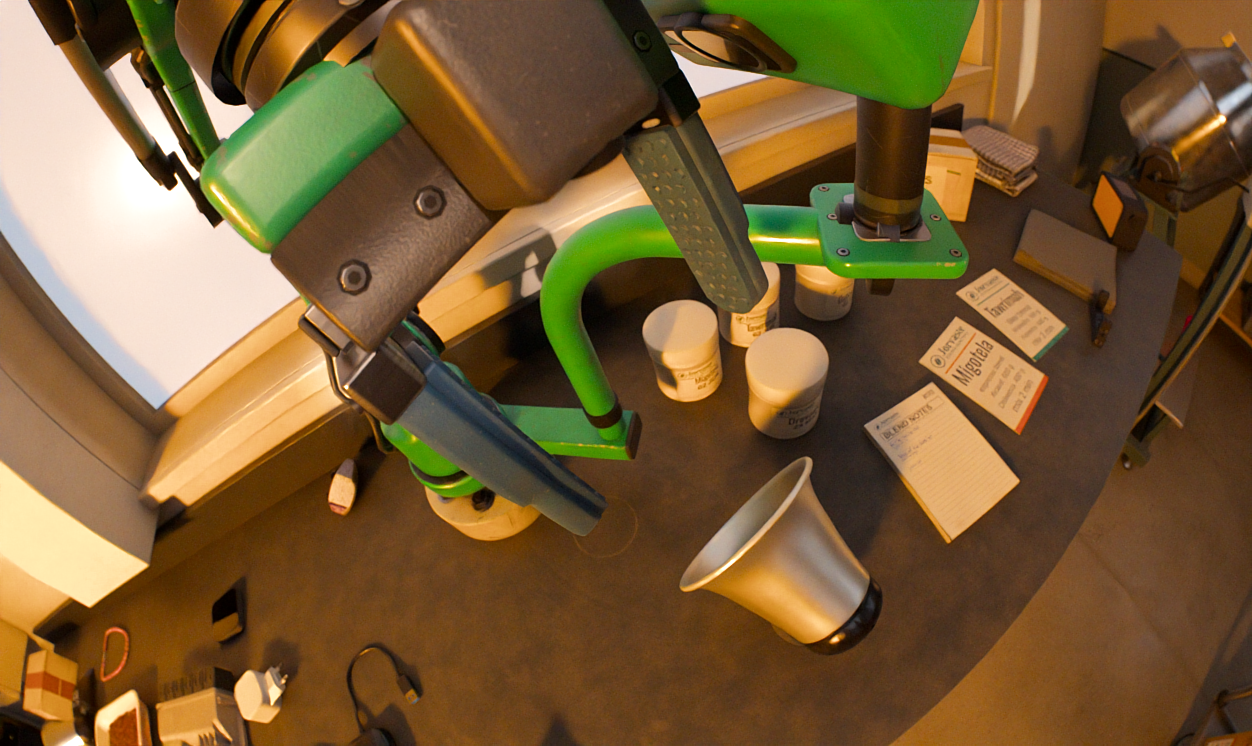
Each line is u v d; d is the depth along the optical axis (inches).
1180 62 13.06
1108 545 28.51
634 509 16.61
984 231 21.48
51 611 14.01
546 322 11.02
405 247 2.14
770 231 6.81
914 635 10.39
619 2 2.49
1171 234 29.57
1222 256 30.22
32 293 10.38
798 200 26.20
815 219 6.50
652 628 13.27
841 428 16.42
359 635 14.89
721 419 18.35
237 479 19.16
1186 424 29.70
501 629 14.31
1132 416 11.10
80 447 12.67
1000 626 9.28
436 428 2.76
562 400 21.37
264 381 19.10
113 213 12.76
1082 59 37.13
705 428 18.27
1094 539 30.02
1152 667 15.97
